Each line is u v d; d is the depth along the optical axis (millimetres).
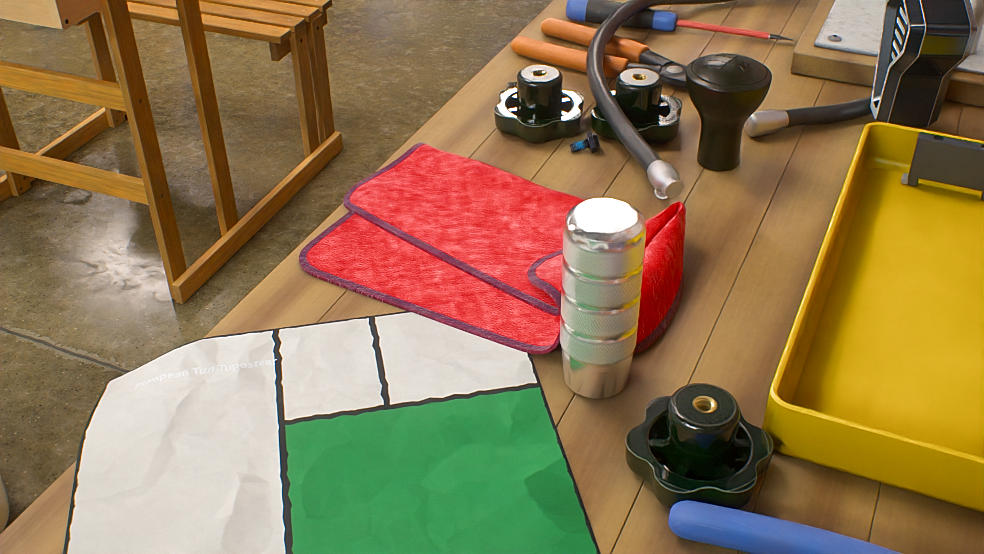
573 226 445
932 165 619
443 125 706
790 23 832
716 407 436
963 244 585
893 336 523
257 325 540
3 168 2029
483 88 748
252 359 519
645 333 520
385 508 442
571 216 450
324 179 2373
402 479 455
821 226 606
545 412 487
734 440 439
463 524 435
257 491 450
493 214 612
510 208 615
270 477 456
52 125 2590
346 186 2349
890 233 594
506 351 521
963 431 471
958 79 714
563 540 428
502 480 454
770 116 680
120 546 427
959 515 436
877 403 486
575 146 672
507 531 432
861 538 428
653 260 541
